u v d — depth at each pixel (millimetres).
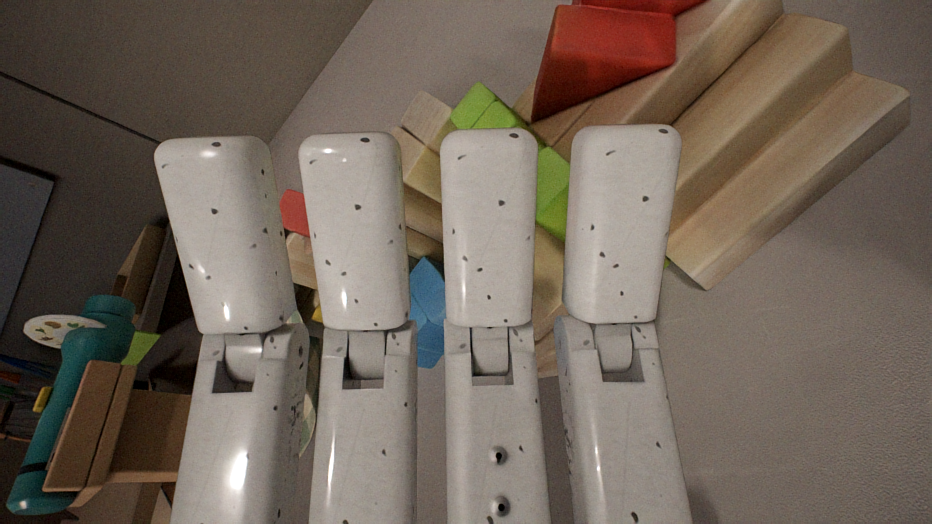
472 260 61
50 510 272
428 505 228
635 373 68
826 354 134
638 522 58
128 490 1401
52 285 964
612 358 68
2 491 2096
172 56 616
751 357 148
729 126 138
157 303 732
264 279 64
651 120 147
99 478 274
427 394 256
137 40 592
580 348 68
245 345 69
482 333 68
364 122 462
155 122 693
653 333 68
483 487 60
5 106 635
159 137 715
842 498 122
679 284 173
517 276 62
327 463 61
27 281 941
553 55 140
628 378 71
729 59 141
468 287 63
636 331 69
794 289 145
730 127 138
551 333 173
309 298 322
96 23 568
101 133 693
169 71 632
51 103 642
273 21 601
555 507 179
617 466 60
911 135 137
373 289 63
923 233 127
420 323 218
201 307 64
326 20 611
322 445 62
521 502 59
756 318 150
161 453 316
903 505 113
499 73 311
